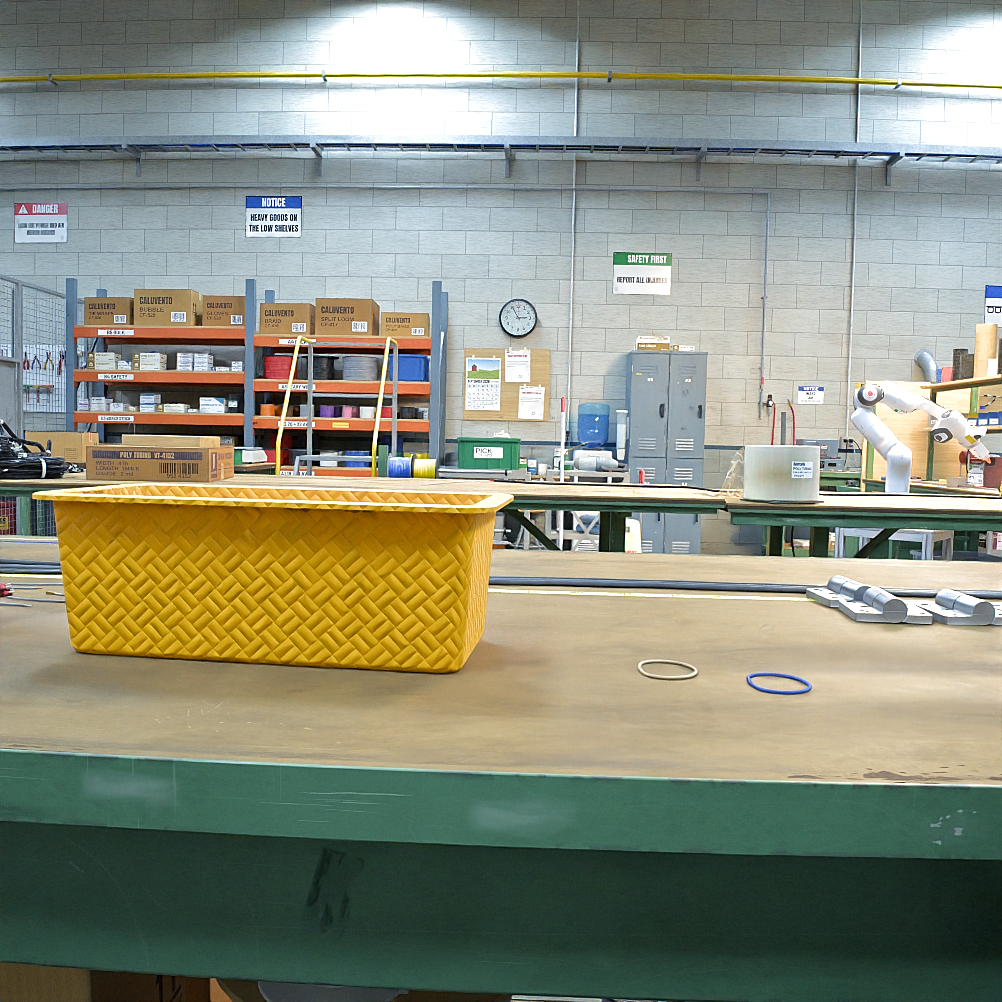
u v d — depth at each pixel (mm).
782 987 477
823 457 7585
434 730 500
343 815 440
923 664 676
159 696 550
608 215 7866
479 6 7785
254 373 7474
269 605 624
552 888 478
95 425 8185
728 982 478
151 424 8069
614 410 7982
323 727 500
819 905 473
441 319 7880
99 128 7995
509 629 776
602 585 1013
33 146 7864
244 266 8028
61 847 488
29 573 1006
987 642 757
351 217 7959
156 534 626
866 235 7785
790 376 7897
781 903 473
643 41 7748
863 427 4434
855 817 430
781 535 3546
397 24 7824
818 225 7796
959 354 5073
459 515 601
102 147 7891
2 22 7963
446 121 7867
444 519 602
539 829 436
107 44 7939
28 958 494
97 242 8068
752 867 473
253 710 528
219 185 7987
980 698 583
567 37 7773
